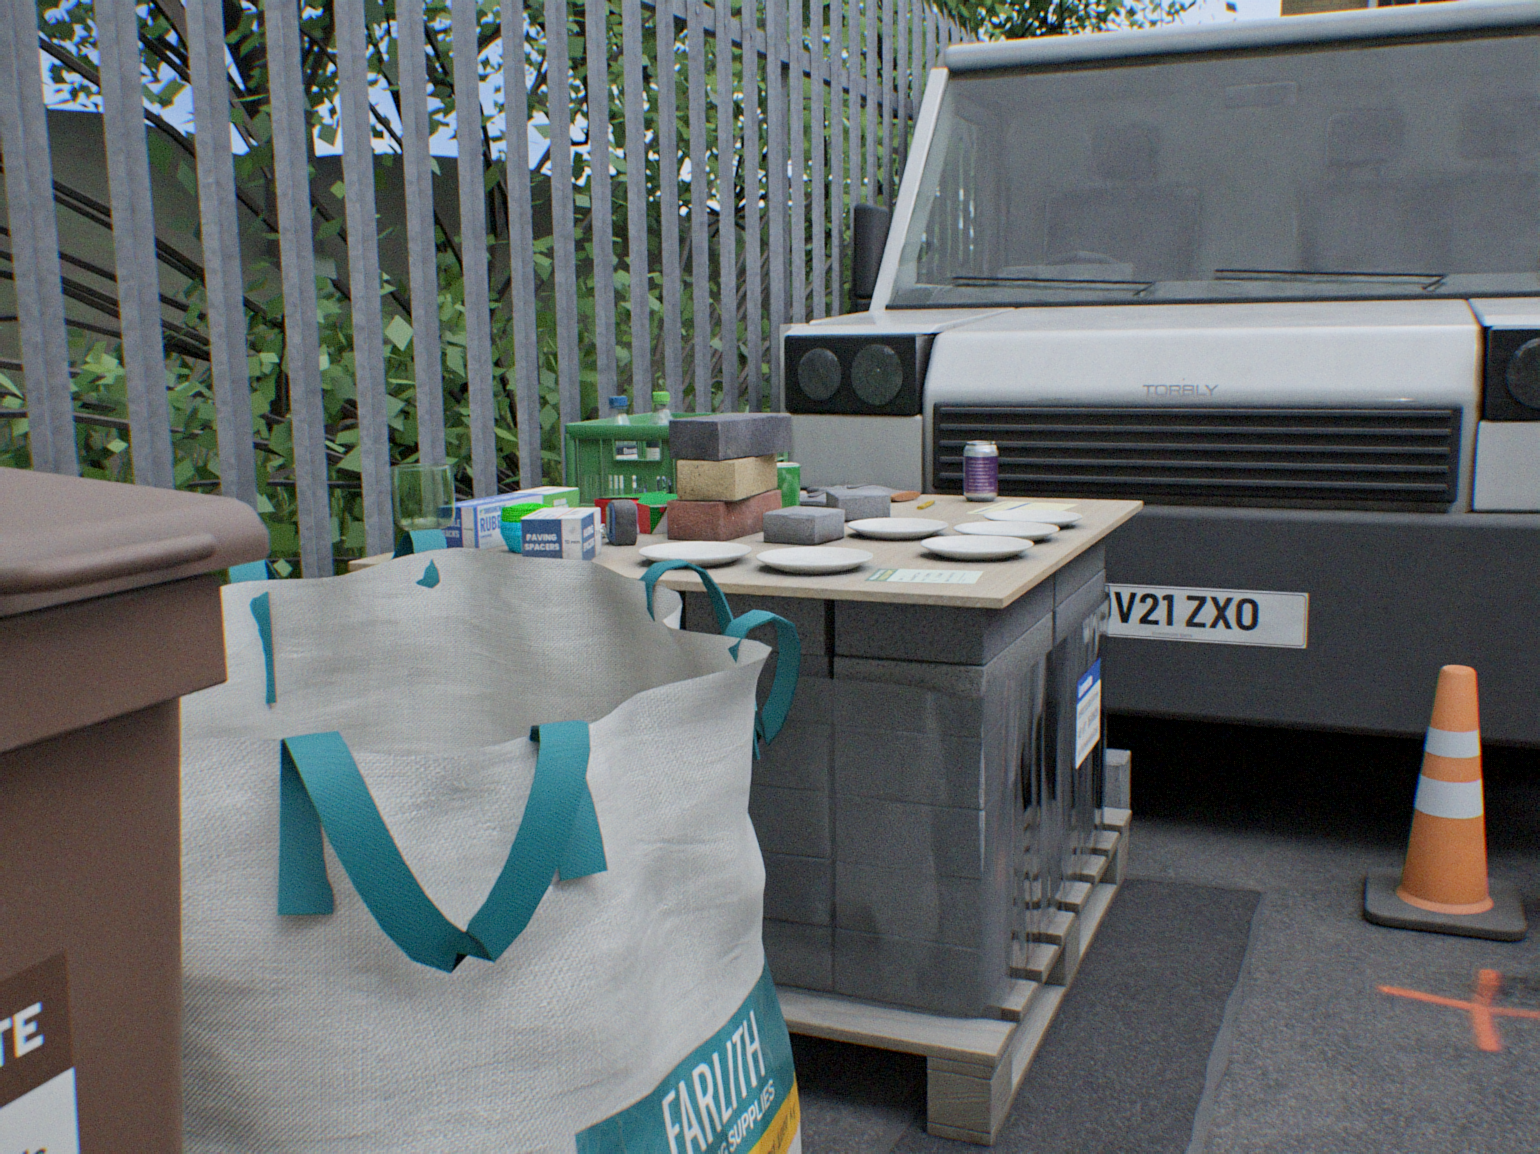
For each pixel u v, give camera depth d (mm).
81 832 895
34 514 859
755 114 3708
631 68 3106
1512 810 3375
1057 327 3317
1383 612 2932
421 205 2480
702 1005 1524
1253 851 3134
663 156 3272
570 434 2752
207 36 2024
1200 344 3086
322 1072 1260
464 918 1306
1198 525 3039
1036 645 2309
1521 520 2821
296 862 1250
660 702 1499
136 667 880
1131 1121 2074
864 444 3349
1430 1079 2182
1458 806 2725
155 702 896
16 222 1757
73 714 838
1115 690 3157
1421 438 2868
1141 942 2680
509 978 1320
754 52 3683
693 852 1520
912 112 4916
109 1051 933
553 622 1940
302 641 1932
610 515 2387
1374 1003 2427
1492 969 2546
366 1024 1268
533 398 2823
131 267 1909
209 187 2031
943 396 3240
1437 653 2906
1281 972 2547
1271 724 3052
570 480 2768
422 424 2510
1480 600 2862
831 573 2082
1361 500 2930
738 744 1565
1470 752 2720
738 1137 1564
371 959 1265
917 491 3292
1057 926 2412
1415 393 2888
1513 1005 2411
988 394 3203
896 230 4351
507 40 2684
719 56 3512
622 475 2737
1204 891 2914
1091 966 2579
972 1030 2058
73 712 838
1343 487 2928
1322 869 3028
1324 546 2954
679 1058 1474
